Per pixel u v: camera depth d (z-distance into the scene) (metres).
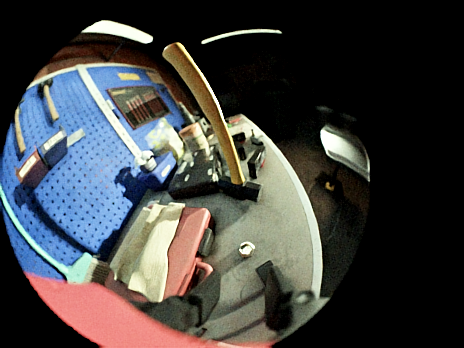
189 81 0.115
